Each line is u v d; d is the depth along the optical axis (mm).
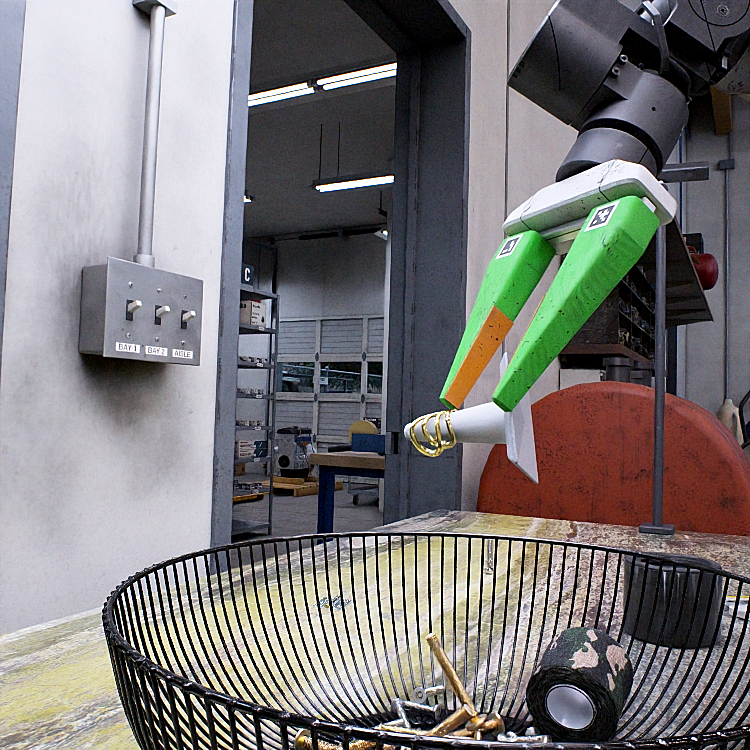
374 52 5433
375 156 7721
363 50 5407
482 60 2082
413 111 1994
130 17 901
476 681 532
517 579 925
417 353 1964
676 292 4911
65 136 818
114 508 887
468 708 401
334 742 450
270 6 4826
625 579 707
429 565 589
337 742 449
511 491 1863
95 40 853
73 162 828
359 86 4627
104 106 867
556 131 2867
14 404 764
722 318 8345
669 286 4541
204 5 1024
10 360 759
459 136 1940
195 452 1017
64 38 813
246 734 463
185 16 990
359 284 10650
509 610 778
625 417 1740
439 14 1829
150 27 906
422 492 1935
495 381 2192
